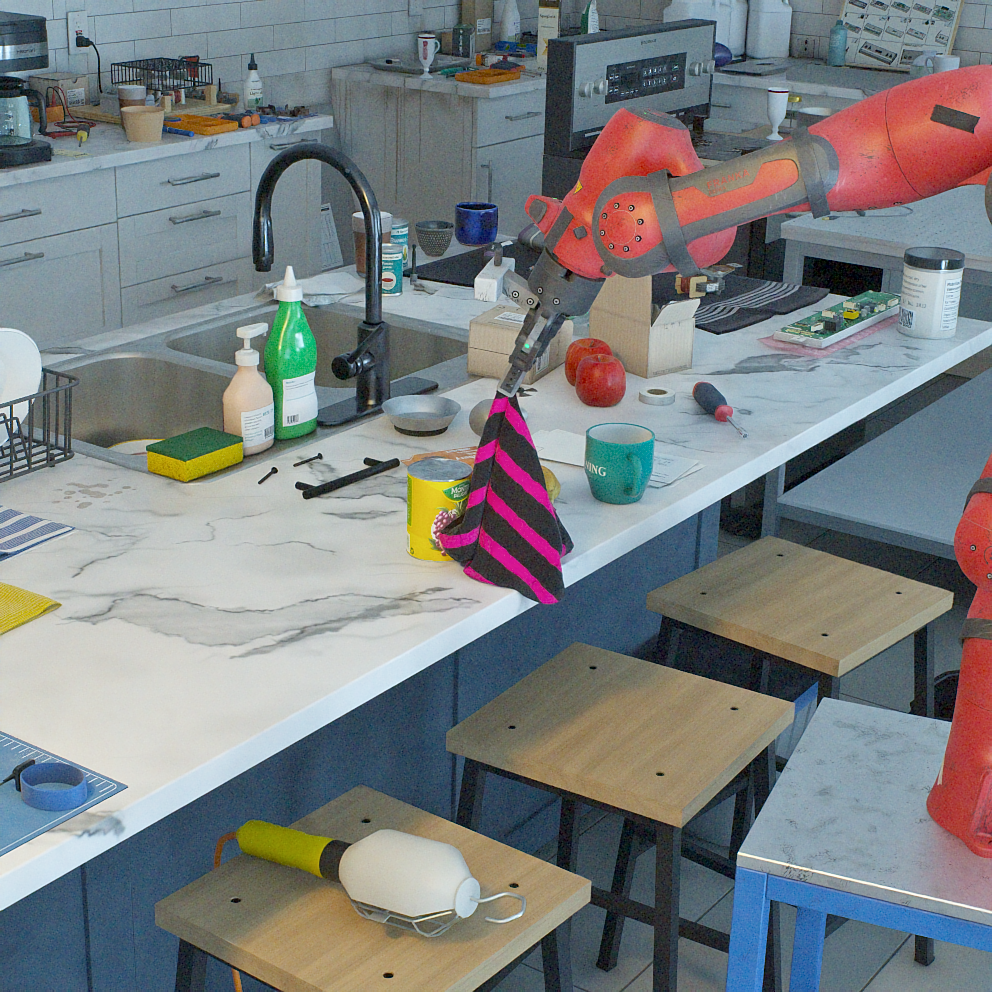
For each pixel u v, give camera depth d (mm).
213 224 4940
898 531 4192
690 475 2425
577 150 4748
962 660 1854
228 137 4836
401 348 3112
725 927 3064
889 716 2113
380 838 1873
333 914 1910
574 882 1980
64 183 4463
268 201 2684
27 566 2079
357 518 2247
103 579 2050
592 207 1915
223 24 5632
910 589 2762
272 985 1834
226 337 3100
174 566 2090
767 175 1735
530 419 2632
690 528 3505
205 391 2842
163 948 2453
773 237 4522
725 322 3153
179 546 2147
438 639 1940
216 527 2206
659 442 2551
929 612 2707
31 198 4388
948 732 2080
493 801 3098
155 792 1616
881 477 4504
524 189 6143
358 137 6112
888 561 4601
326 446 2496
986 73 1675
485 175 5922
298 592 2031
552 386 2786
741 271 4559
